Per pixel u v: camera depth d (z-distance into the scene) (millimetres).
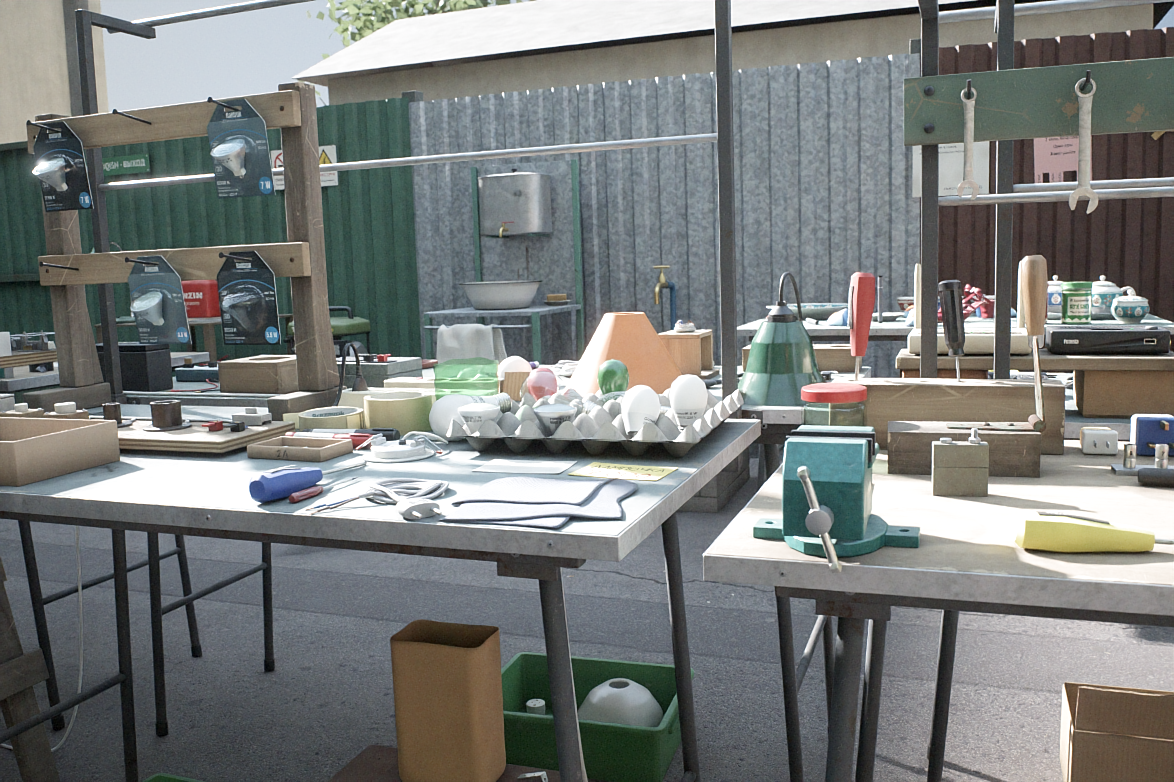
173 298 1549
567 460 1131
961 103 1182
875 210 4174
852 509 731
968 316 3203
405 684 1279
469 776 1266
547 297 4419
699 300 4482
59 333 1691
